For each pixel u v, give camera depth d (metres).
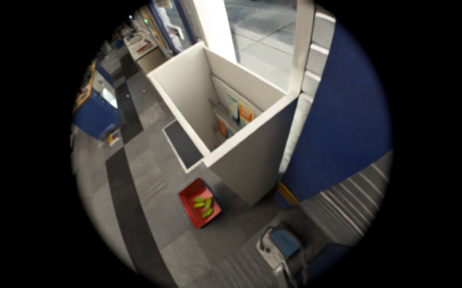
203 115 1.107
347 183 0.570
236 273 1.323
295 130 0.671
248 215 1.584
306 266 0.688
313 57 0.361
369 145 0.214
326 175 0.390
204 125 1.188
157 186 1.992
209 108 1.097
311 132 0.333
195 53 0.757
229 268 1.359
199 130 1.191
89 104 2.158
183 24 0.917
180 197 1.489
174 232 1.644
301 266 1.234
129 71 4.111
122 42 6.174
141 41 2.701
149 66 2.456
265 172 0.853
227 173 0.491
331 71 0.198
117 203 1.987
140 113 2.889
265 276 1.259
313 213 1.229
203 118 1.128
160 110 2.780
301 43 0.358
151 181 2.051
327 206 0.885
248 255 1.389
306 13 0.285
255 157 0.560
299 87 0.475
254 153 0.524
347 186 0.581
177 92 0.850
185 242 1.566
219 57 0.686
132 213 1.864
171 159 2.164
